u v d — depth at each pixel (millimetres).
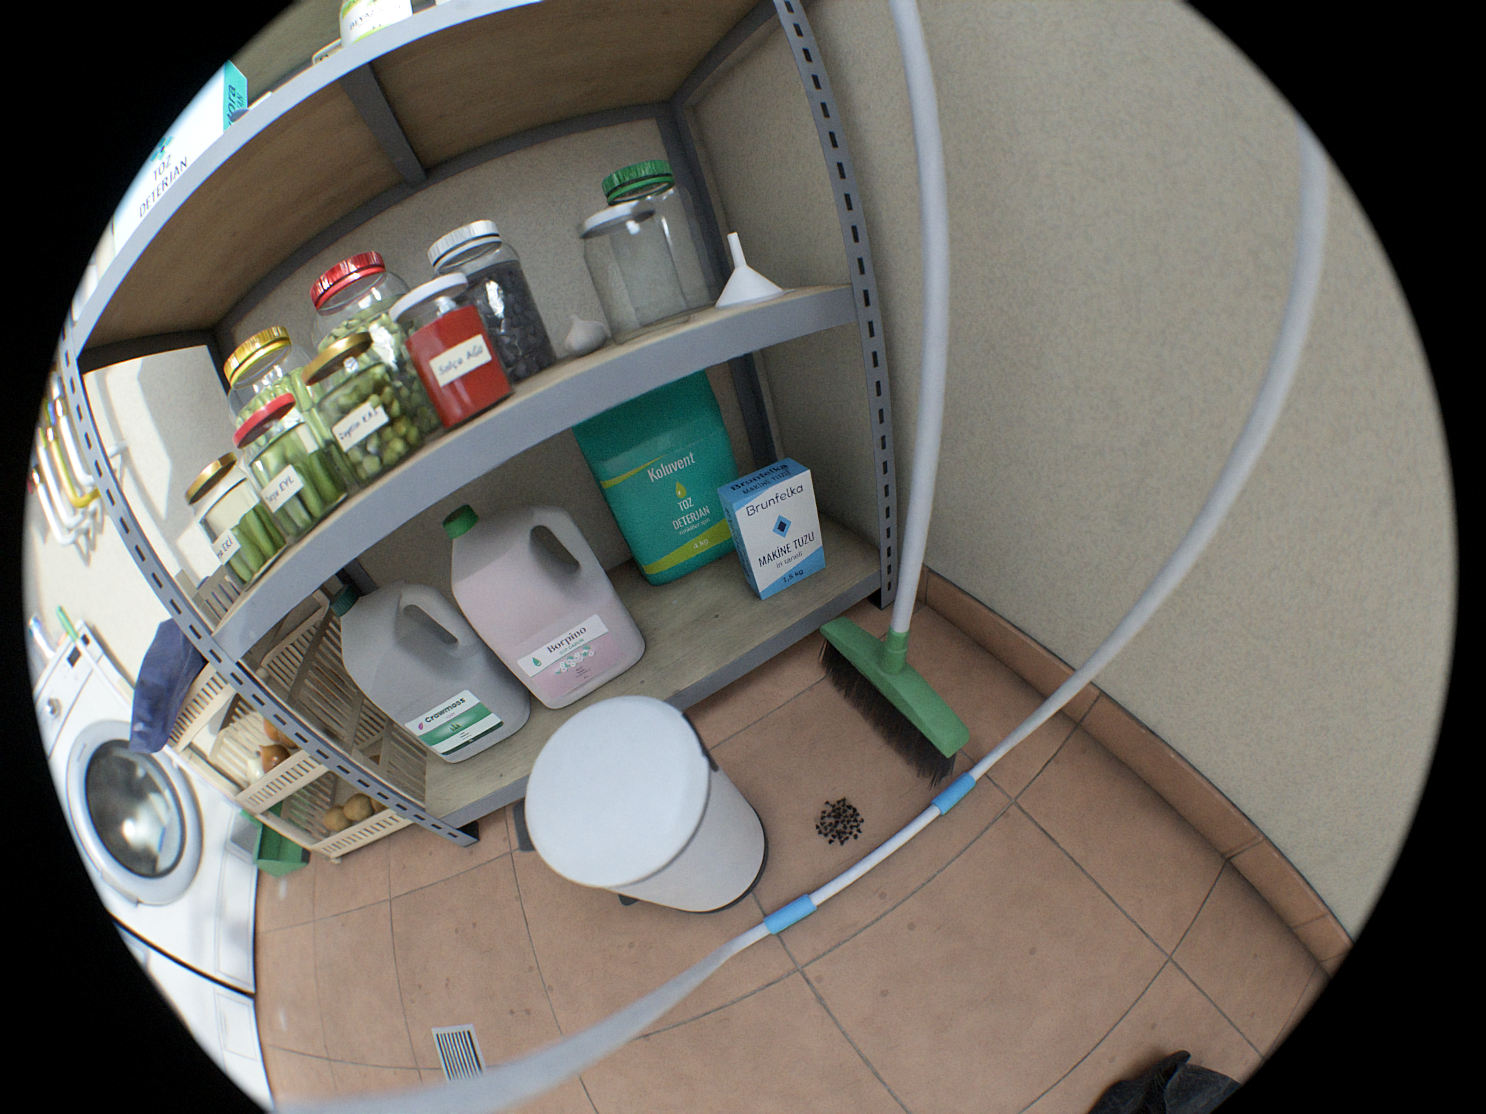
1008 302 302
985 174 229
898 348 470
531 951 375
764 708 624
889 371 509
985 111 177
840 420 671
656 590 752
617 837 259
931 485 345
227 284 179
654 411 613
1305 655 123
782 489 568
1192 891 197
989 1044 191
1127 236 161
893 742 524
